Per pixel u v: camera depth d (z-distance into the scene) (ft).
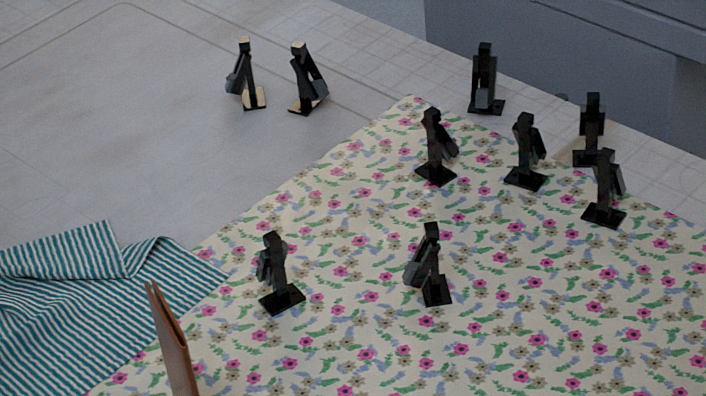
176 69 6.413
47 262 5.371
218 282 5.204
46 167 5.892
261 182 5.681
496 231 5.304
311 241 5.352
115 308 5.139
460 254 5.218
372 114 5.993
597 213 5.294
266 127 5.985
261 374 4.812
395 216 5.428
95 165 5.873
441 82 6.141
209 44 6.561
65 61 6.552
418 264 4.982
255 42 6.539
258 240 5.384
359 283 5.138
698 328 4.805
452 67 6.228
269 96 6.171
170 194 5.670
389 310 5.010
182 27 6.705
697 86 6.936
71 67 6.505
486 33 7.486
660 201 5.367
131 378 4.851
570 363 4.727
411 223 5.386
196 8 6.837
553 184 5.500
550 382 4.666
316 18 6.664
